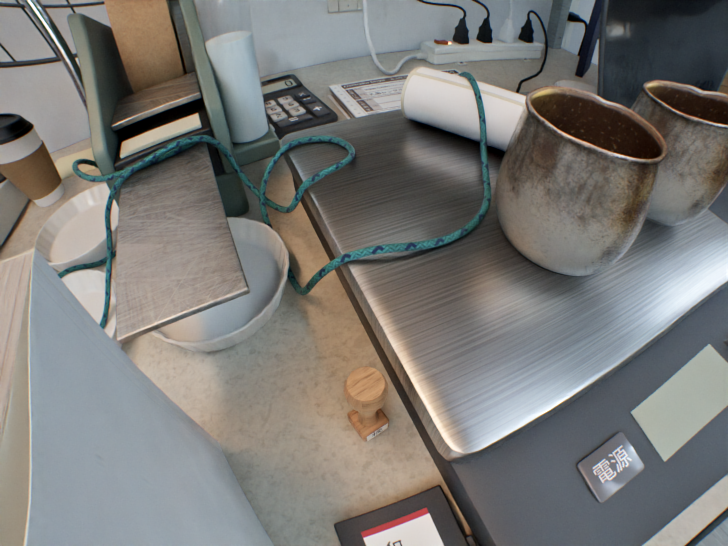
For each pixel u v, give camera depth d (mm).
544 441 185
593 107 203
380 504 202
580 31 776
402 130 333
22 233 364
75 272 285
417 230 249
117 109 287
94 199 376
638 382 202
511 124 273
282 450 222
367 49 646
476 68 605
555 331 199
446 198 270
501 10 670
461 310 210
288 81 530
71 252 330
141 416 120
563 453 180
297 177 301
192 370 256
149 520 81
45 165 366
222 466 197
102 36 298
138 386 134
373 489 208
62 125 487
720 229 255
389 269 229
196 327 273
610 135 209
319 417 236
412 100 309
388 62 616
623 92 429
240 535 149
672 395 193
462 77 298
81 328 102
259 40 552
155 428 128
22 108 446
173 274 186
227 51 271
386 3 585
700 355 209
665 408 188
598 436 184
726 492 187
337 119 464
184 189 233
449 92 291
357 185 281
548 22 704
